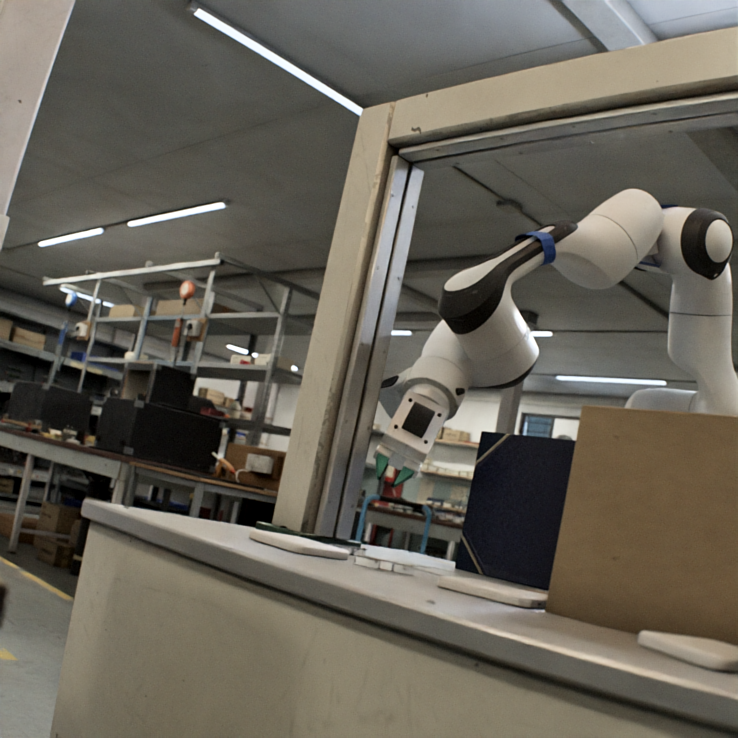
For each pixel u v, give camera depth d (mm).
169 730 825
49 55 1099
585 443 787
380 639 664
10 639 3128
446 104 1126
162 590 886
